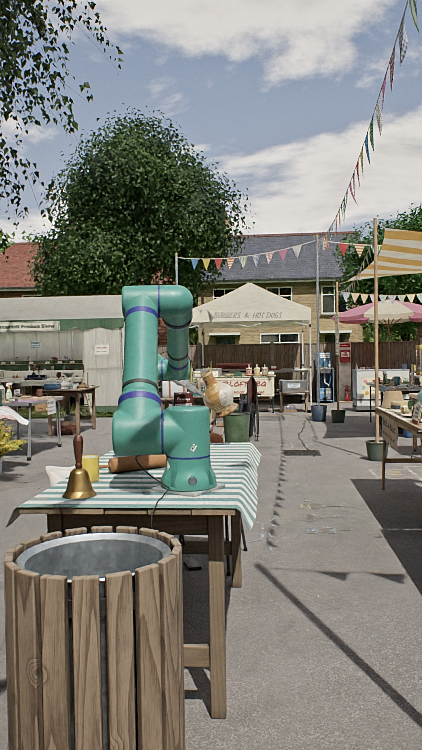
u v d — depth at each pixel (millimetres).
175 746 1594
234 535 3349
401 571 3564
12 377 16749
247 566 3692
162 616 1553
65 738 1456
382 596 3202
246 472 2638
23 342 17005
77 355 16884
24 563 1641
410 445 8420
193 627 2873
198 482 2201
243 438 8299
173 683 1585
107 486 2363
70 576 1819
